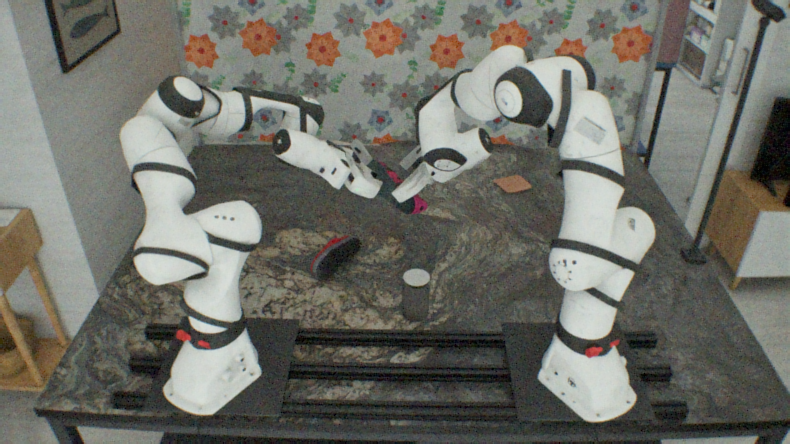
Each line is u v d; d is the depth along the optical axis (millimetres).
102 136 2360
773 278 3072
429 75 2199
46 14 1917
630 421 1257
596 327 1201
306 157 1522
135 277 1659
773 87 2767
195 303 1195
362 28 2102
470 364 1359
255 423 1265
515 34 2116
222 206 1175
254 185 2083
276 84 2223
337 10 2087
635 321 1518
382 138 2339
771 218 2685
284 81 2213
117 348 1430
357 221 1898
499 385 1346
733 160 2982
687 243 1803
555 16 2059
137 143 1170
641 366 1348
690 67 5611
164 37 2988
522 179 2108
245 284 1639
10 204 2106
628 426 1251
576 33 2089
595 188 1072
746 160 2991
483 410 1251
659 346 1442
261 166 2197
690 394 1314
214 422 1268
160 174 1150
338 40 2147
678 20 3286
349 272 1685
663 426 1252
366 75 2194
